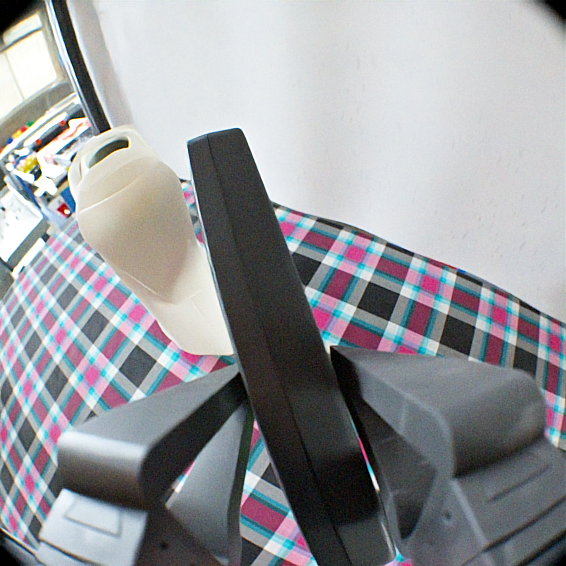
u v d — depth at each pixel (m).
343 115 0.247
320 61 0.206
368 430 0.071
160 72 0.287
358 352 0.083
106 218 0.128
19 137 2.087
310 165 0.317
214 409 0.061
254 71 0.246
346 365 0.083
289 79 0.235
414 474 0.056
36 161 1.105
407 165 0.253
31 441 0.222
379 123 0.235
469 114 0.175
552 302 0.248
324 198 0.350
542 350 0.242
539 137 0.148
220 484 0.061
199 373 0.272
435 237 0.300
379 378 0.055
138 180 0.134
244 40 0.217
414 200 0.279
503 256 0.262
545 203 0.186
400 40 0.157
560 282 0.224
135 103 0.358
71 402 0.255
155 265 0.167
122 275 0.173
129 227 0.138
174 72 0.283
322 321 0.294
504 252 0.258
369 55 0.183
